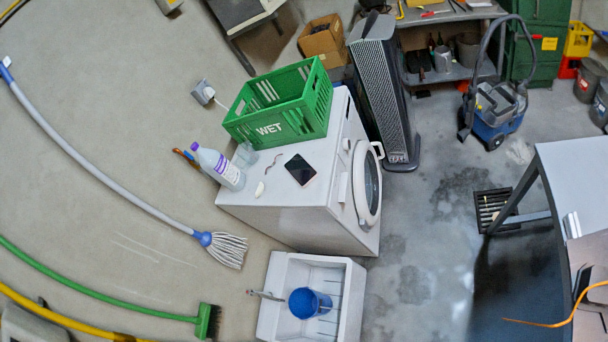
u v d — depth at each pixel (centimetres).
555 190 43.4
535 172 57.2
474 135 158.8
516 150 137.8
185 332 57.5
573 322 21.6
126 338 30.4
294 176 78.3
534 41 123.1
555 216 42.4
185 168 78.3
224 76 102.4
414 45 203.1
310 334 110.5
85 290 25.5
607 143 40.4
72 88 31.5
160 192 65.5
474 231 119.9
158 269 57.3
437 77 178.6
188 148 80.6
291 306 105.0
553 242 93.0
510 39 132.5
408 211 143.9
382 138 143.4
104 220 41.7
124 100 52.2
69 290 21.4
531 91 160.8
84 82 35.8
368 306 115.2
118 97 49.7
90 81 38.0
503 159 138.5
